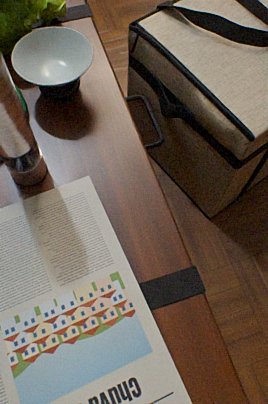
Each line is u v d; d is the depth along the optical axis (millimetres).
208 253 976
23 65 541
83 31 656
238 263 965
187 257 475
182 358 421
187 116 803
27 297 445
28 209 496
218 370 416
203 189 939
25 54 549
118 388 403
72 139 553
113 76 610
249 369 853
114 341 424
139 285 456
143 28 792
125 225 493
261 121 688
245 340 881
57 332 428
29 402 396
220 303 919
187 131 840
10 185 518
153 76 837
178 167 986
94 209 497
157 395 400
